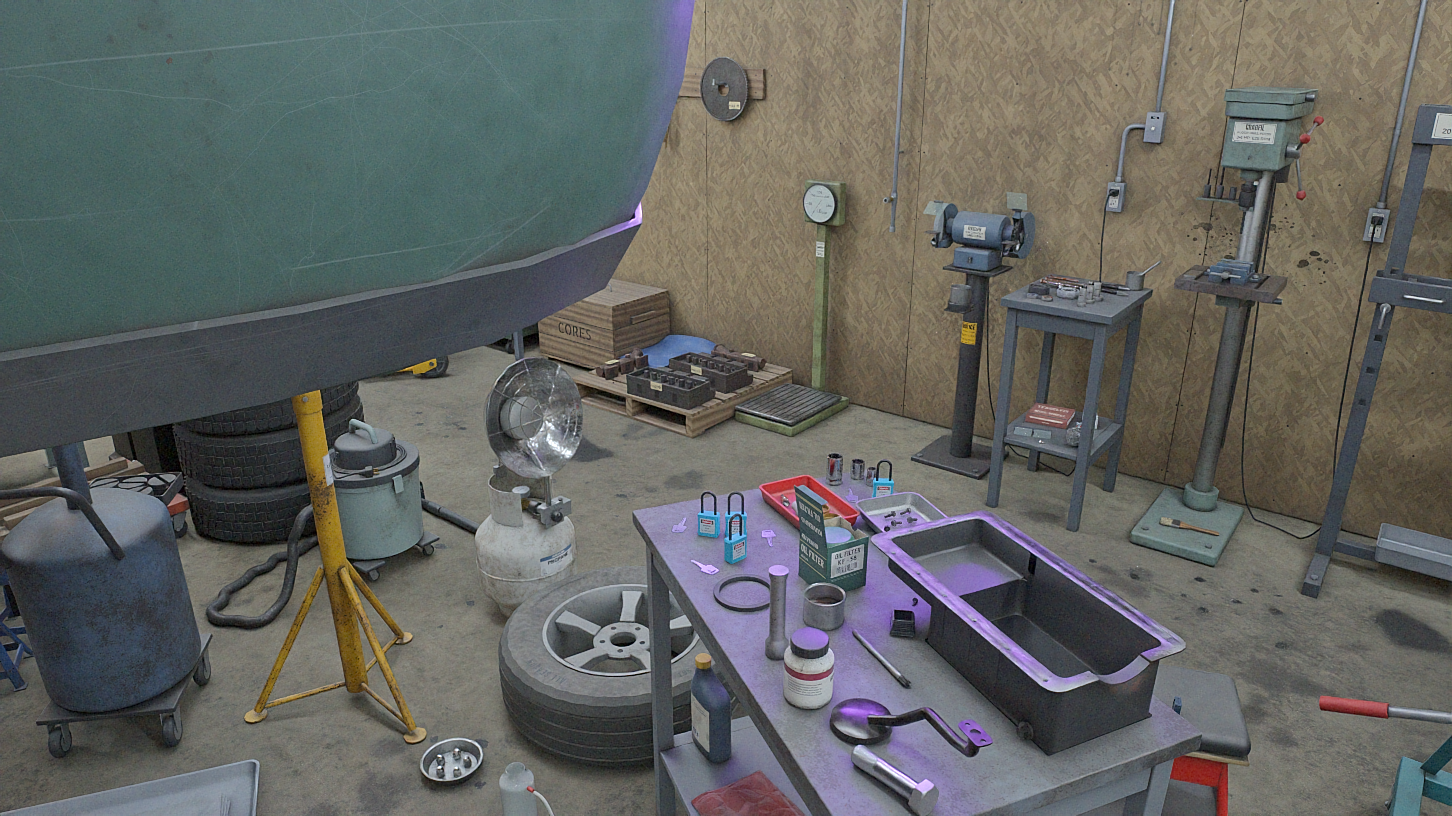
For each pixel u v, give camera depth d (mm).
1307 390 3400
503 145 326
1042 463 4032
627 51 360
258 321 293
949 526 1605
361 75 277
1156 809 1340
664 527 1852
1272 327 3417
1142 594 3071
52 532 2171
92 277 260
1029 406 4119
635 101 383
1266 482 3581
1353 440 3043
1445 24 2843
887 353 4501
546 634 2516
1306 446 3455
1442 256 3024
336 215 294
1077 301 3328
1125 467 3922
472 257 345
